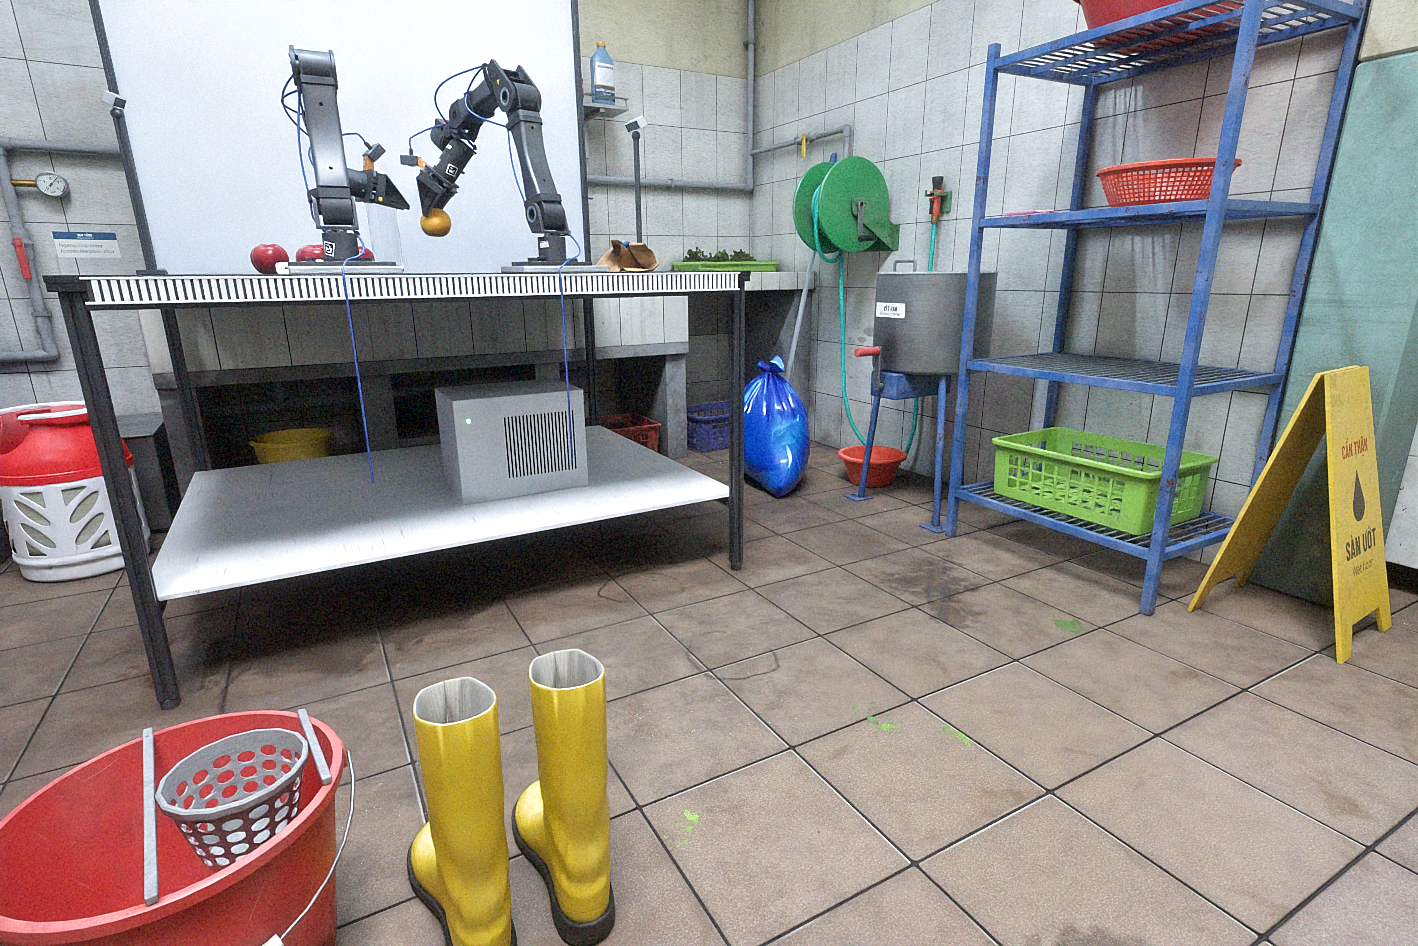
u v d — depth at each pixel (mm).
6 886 758
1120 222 1984
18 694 1500
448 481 2091
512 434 1953
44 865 812
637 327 3024
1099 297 2236
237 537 1715
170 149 2117
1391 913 967
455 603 1876
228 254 2238
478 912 830
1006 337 2545
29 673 1578
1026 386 2502
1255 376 1786
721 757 1273
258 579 1487
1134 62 1966
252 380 2401
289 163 2261
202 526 1793
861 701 1433
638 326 3025
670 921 956
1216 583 1954
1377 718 1374
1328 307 1720
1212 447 2017
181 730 932
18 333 2527
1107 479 2294
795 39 3323
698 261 3528
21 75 2392
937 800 1167
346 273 1413
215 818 778
